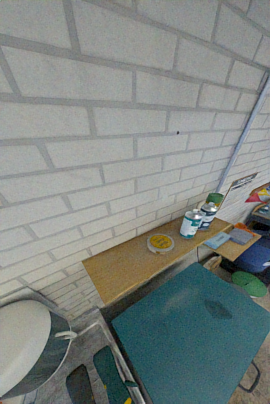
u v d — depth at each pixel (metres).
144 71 0.294
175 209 0.712
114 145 0.350
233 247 1.227
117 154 0.368
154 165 0.460
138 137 0.374
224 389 0.595
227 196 1.009
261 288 1.447
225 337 0.742
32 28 0.193
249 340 0.728
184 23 0.280
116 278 0.472
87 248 0.524
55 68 0.224
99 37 0.229
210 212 0.596
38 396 0.606
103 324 0.821
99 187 0.397
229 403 0.995
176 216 0.770
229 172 0.807
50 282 0.517
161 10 0.251
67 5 0.198
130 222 0.571
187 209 0.793
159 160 0.460
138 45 0.262
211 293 0.942
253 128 0.670
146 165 0.442
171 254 0.555
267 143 0.859
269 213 1.835
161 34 0.271
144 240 0.631
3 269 0.384
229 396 0.579
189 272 1.086
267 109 0.632
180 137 0.452
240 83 0.454
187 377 0.627
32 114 0.240
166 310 0.862
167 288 0.982
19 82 0.213
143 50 0.270
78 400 0.579
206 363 0.662
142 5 0.235
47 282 0.508
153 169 0.468
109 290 0.437
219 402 0.567
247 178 1.017
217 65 0.375
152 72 0.303
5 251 0.357
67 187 0.345
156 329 0.782
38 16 0.190
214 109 0.463
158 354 0.694
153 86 0.319
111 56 0.251
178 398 0.579
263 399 1.005
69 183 0.342
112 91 0.283
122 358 0.694
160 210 0.641
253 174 1.039
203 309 0.860
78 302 0.733
